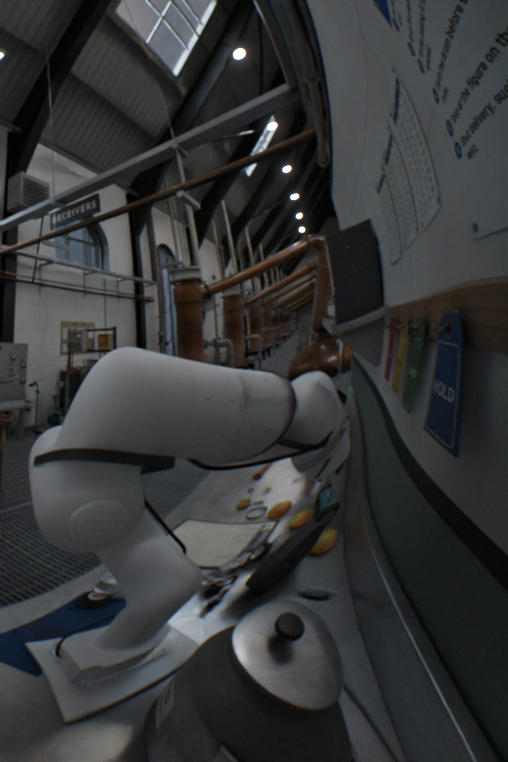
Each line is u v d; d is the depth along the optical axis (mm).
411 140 111
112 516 125
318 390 145
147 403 158
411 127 100
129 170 2376
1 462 2078
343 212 874
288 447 145
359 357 566
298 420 143
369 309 372
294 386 177
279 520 189
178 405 155
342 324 417
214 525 352
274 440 130
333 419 114
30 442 3390
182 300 5451
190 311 5293
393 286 257
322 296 4266
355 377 568
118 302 6382
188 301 5365
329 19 286
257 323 9210
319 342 3917
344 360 2844
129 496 135
